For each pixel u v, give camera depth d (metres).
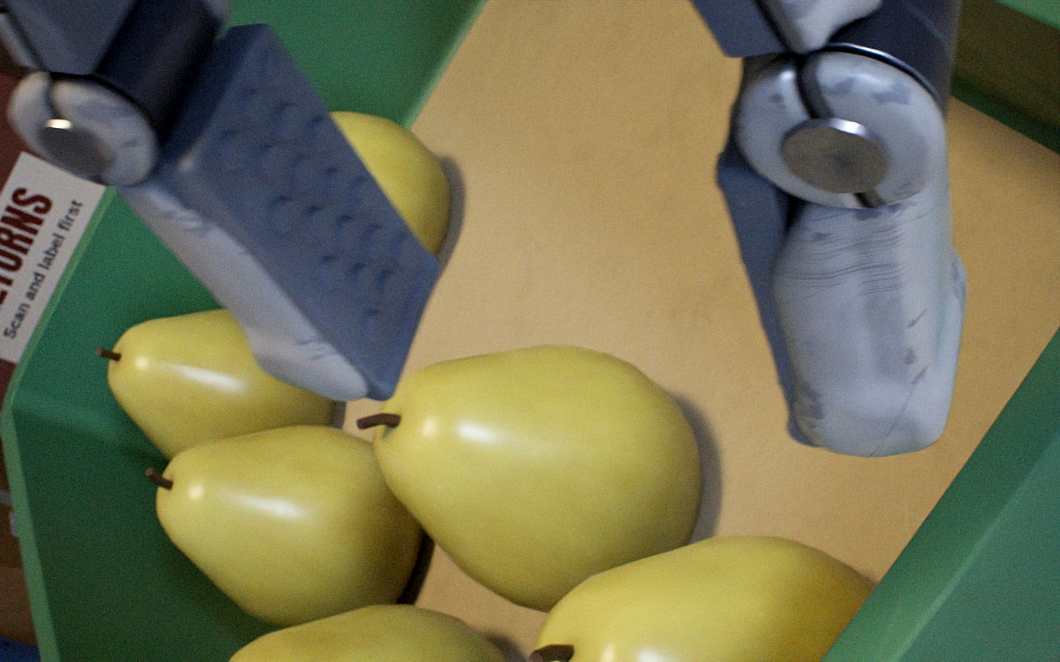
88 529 0.492
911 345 0.093
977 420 0.300
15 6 0.086
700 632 0.250
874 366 0.096
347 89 0.541
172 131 0.105
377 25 0.533
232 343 0.493
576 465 0.323
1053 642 0.210
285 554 0.413
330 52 0.530
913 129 0.072
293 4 0.515
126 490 0.535
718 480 0.358
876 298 0.088
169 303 0.553
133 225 0.530
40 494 0.493
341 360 0.121
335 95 0.540
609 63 0.462
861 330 0.092
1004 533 0.178
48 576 0.449
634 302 0.409
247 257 0.109
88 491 0.516
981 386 0.303
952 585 0.179
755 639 0.253
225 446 0.422
